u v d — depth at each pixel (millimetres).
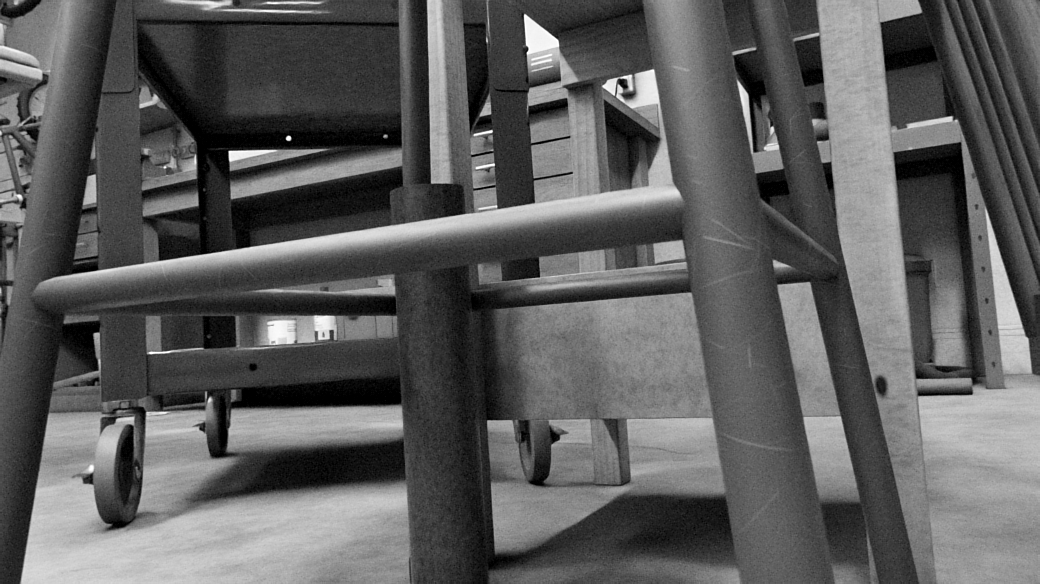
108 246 967
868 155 512
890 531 460
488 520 665
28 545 849
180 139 3934
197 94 1393
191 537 837
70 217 344
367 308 541
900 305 500
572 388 645
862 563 601
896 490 465
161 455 1601
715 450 1201
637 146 2681
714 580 583
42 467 1529
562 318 651
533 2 916
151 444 1833
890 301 503
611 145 2538
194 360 977
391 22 1059
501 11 1084
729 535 706
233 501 1032
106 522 907
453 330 538
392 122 1644
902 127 2415
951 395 1778
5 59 1324
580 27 994
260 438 1810
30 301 333
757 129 2583
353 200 3312
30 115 3915
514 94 1079
